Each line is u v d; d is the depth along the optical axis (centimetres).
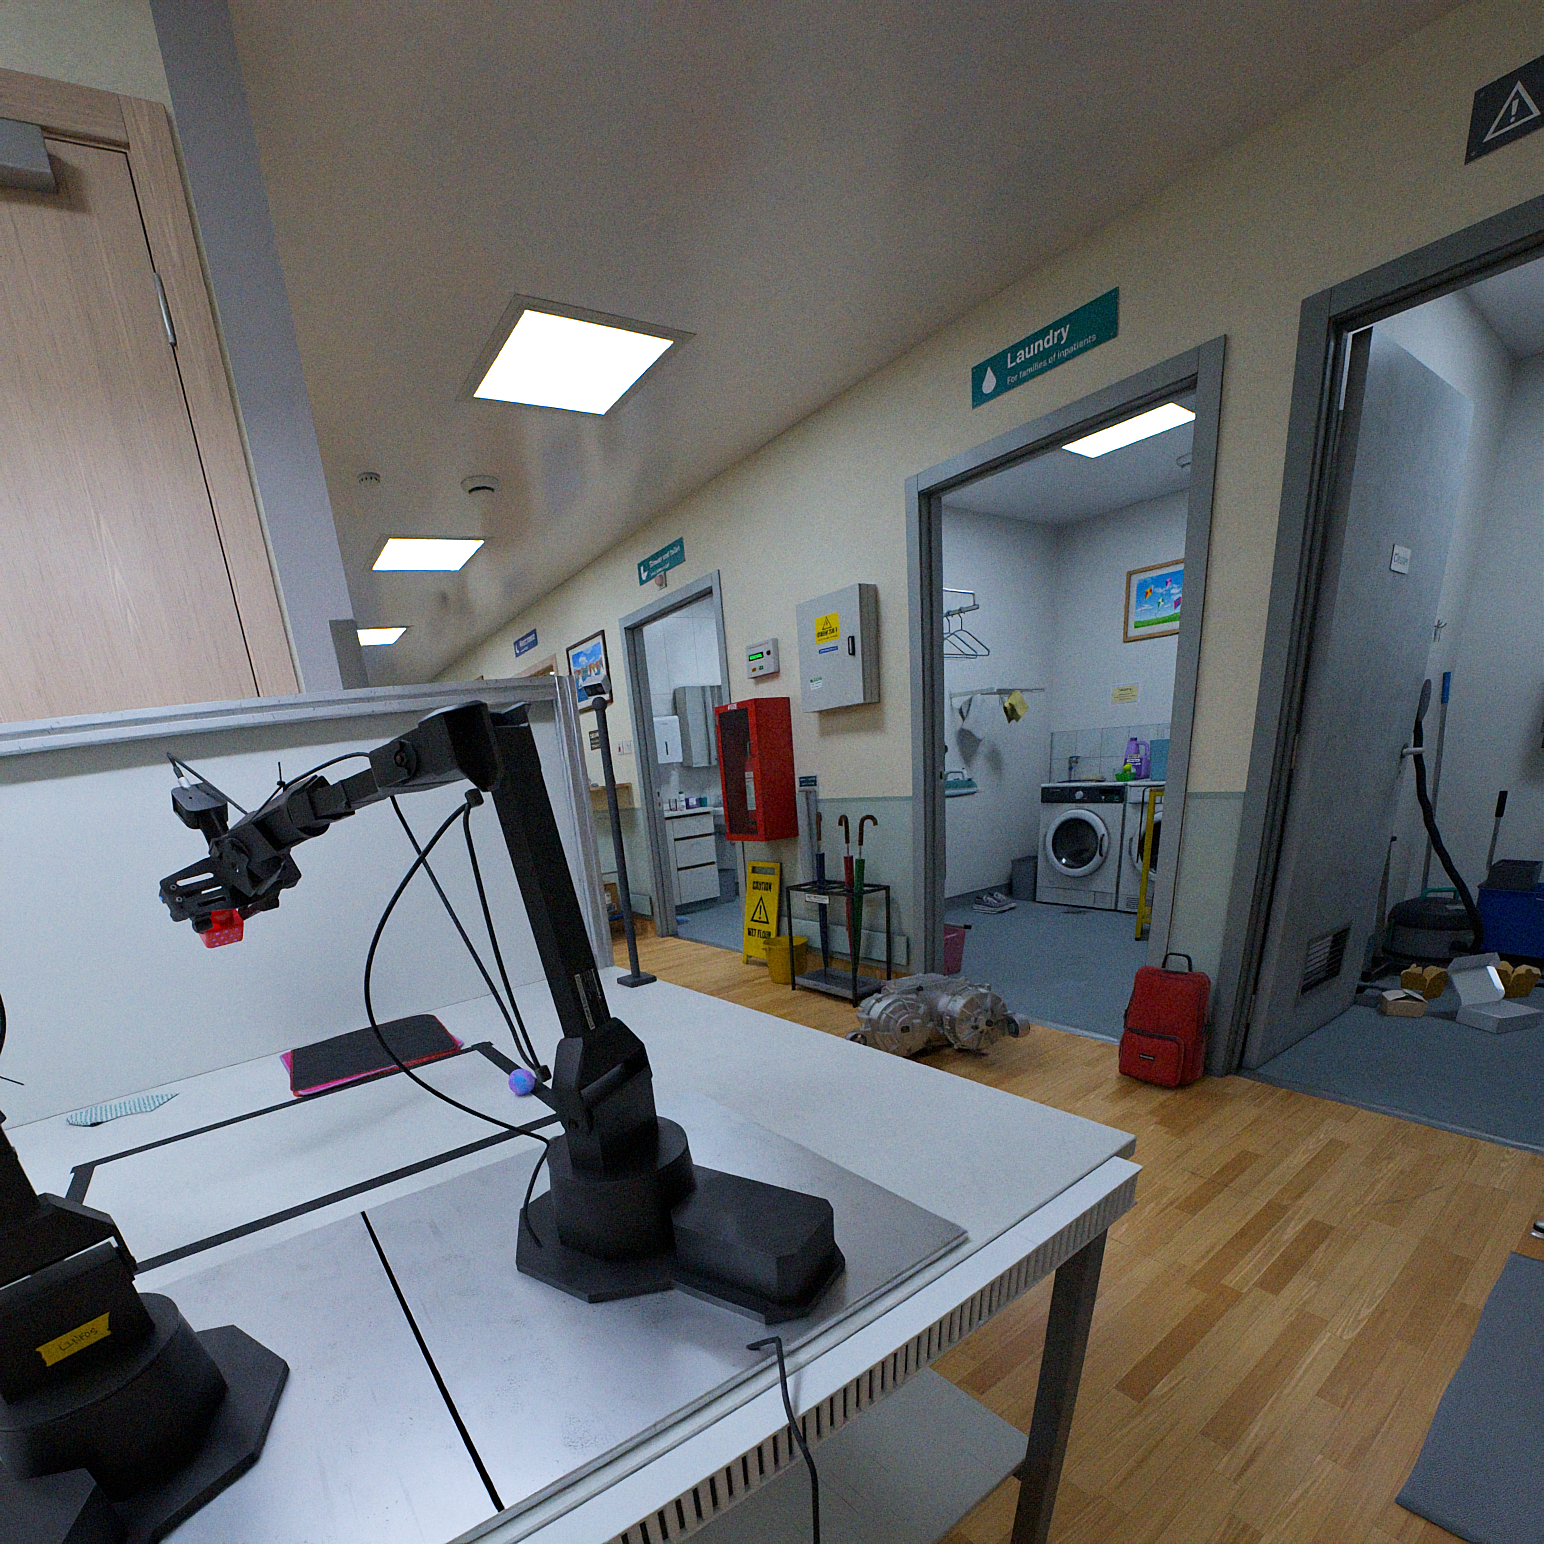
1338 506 171.2
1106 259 183.7
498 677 645.0
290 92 121.8
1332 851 221.2
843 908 366.5
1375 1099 207.7
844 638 298.0
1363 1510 98.6
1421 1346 123.6
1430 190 131.5
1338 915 239.5
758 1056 102.6
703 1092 93.3
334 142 134.2
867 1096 87.0
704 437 297.3
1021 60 130.7
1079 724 502.3
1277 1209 166.5
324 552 126.2
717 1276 55.2
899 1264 56.4
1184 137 151.2
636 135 142.7
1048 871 499.2
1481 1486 97.9
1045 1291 152.5
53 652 109.6
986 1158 71.0
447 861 139.1
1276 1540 97.0
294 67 117.2
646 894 533.7
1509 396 261.1
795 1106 86.7
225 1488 42.6
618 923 586.3
